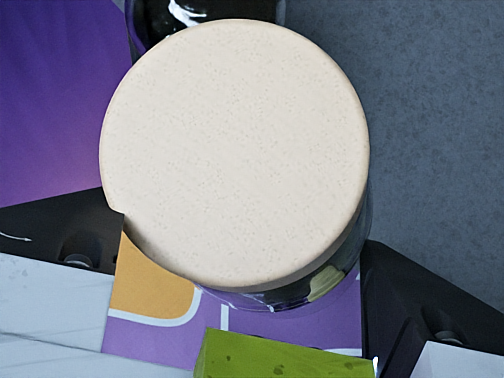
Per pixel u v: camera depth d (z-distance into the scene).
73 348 0.176
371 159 0.609
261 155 0.236
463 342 0.214
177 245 0.235
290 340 0.577
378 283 0.244
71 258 0.201
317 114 0.236
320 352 0.175
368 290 0.255
